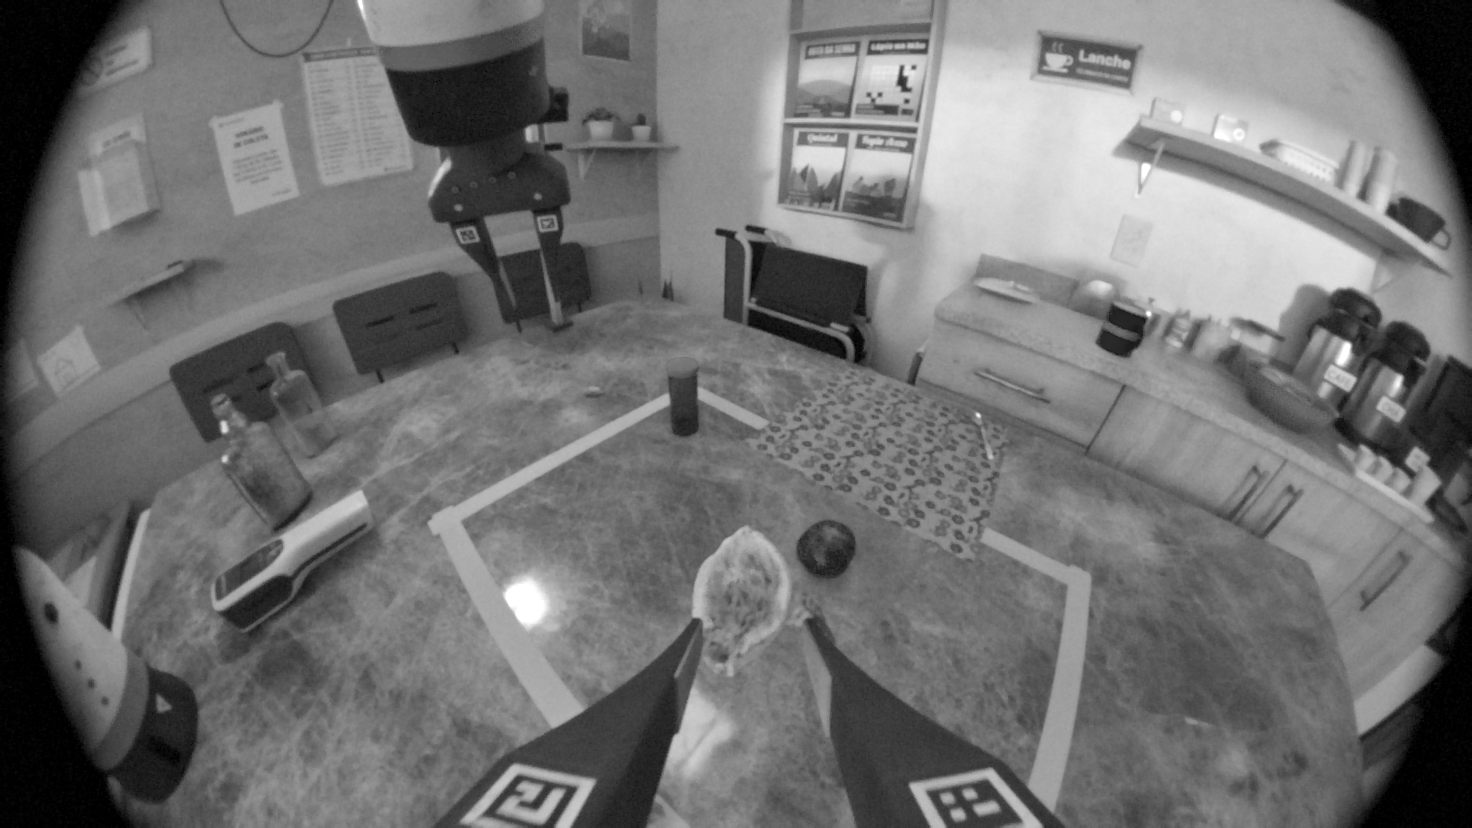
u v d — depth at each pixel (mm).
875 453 587
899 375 1439
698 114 1507
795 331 1325
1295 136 388
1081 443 705
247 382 776
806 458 571
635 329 951
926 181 1090
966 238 1088
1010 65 788
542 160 255
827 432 628
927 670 315
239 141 568
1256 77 398
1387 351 300
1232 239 603
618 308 1078
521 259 1415
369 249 1018
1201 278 693
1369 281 352
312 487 432
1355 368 362
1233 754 176
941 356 853
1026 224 958
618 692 83
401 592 335
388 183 980
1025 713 270
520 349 839
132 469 514
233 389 743
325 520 329
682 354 843
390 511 424
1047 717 263
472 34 136
